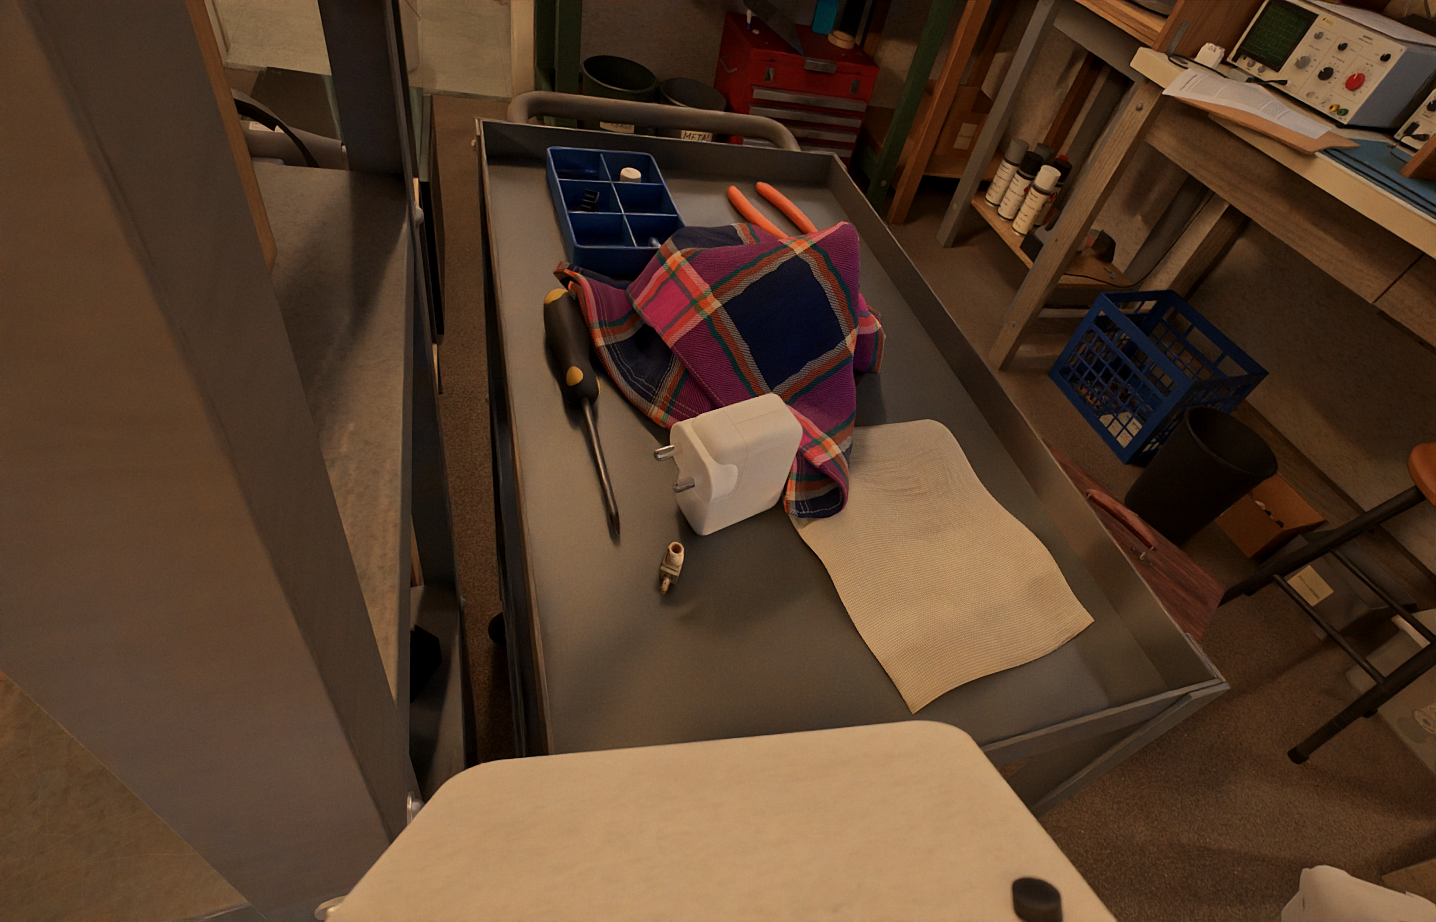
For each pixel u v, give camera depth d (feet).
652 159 2.186
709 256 1.573
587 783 0.298
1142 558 3.905
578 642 1.155
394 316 1.028
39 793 0.568
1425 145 4.075
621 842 0.249
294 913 0.581
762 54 7.019
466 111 7.749
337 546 0.421
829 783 0.275
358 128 1.209
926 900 0.201
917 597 1.380
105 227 0.188
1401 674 4.060
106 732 0.337
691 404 1.473
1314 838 4.208
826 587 1.350
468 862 0.248
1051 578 1.488
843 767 0.287
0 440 0.220
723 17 8.085
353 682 0.440
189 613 0.298
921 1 8.683
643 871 0.231
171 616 0.296
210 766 0.386
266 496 0.290
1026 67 6.971
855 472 1.576
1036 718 1.265
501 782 0.308
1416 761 4.784
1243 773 4.391
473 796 0.297
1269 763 4.488
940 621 1.331
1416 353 5.463
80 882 0.538
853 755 0.296
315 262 1.065
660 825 0.258
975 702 1.257
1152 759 4.300
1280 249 6.277
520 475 1.228
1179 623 3.676
